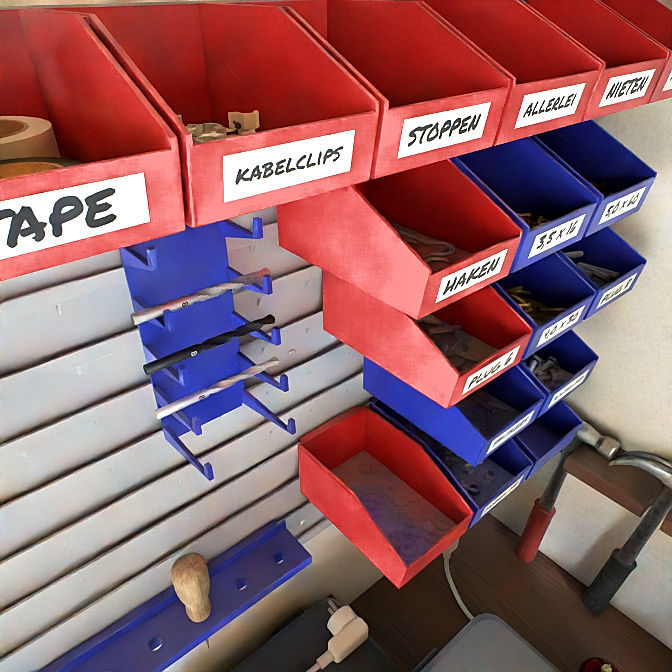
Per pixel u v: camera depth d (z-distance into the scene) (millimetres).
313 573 763
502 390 597
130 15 320
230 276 433
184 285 418
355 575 850
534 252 425
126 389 437
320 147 249
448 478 584
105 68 224
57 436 405
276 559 617
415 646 819
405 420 717
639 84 420
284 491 616
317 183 260
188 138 205
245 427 544
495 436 516
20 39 291
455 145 314
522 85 323
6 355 366
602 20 450
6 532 420
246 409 535
